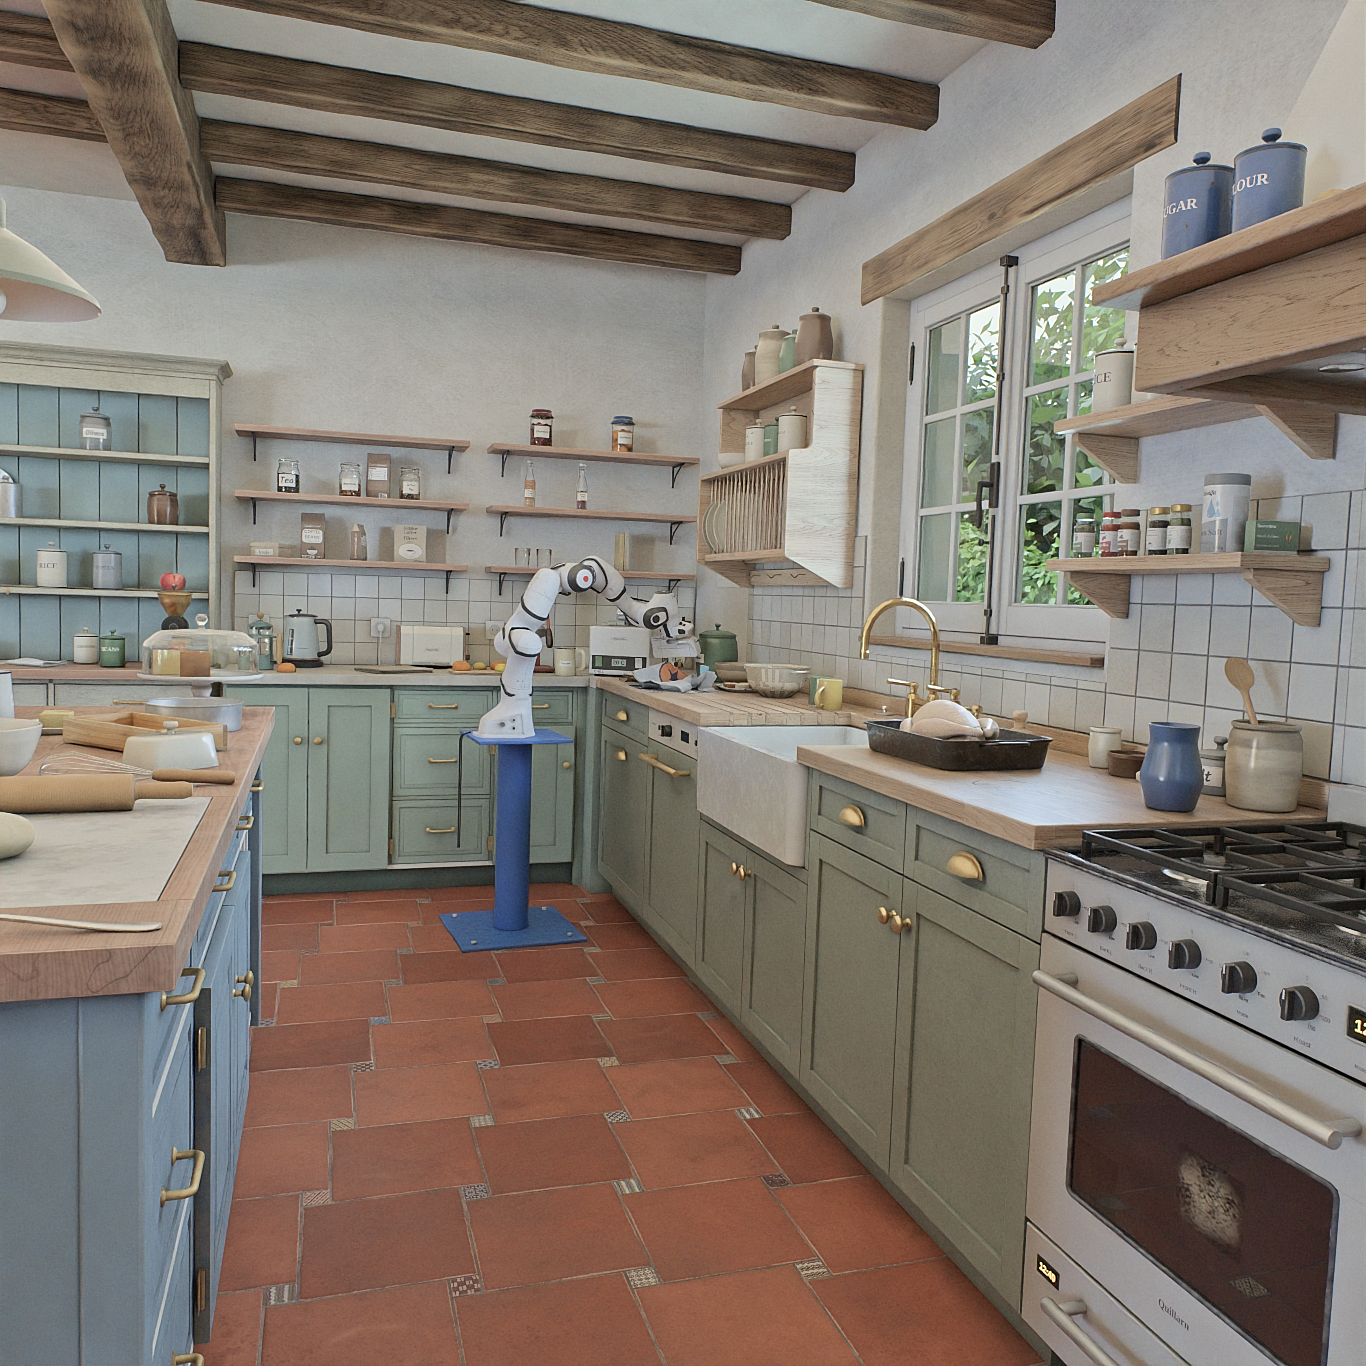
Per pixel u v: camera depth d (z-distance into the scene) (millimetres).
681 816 3616
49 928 1052
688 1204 2322
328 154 3881
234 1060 2125
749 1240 2198
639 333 5316
